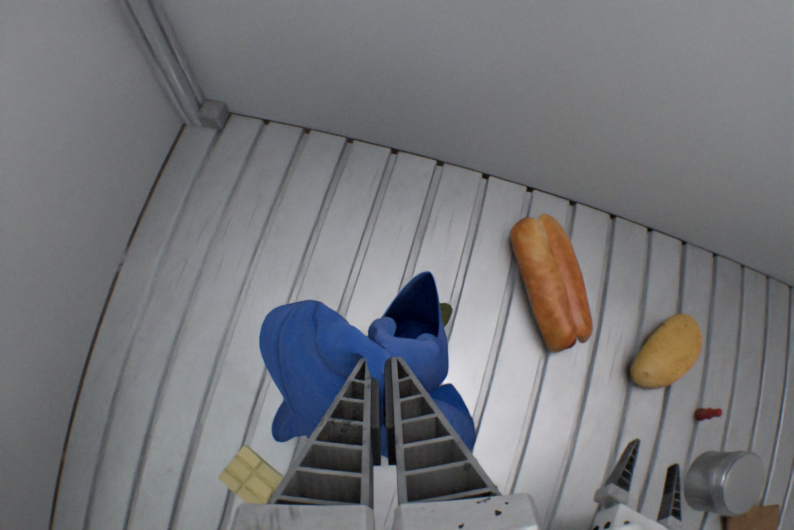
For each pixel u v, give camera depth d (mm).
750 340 531
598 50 343
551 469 493
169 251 559
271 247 560
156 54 460
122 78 445
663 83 345
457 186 583
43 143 360
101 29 379
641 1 278
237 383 517
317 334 168
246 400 512
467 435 342
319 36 431
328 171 587
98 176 464
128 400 508
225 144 599
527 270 514
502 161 551
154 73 500
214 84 553
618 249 564
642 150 440
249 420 509
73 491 473
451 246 562
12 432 386
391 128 555
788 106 291
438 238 565
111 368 518
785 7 210
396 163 591
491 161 559
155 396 511
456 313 541
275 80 519
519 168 554
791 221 425
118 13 393
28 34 287
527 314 541
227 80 539
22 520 399
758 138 345
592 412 510
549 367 524
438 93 469
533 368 524
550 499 483
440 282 551
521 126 478
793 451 483
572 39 343
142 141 528
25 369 403
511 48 378
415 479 98
